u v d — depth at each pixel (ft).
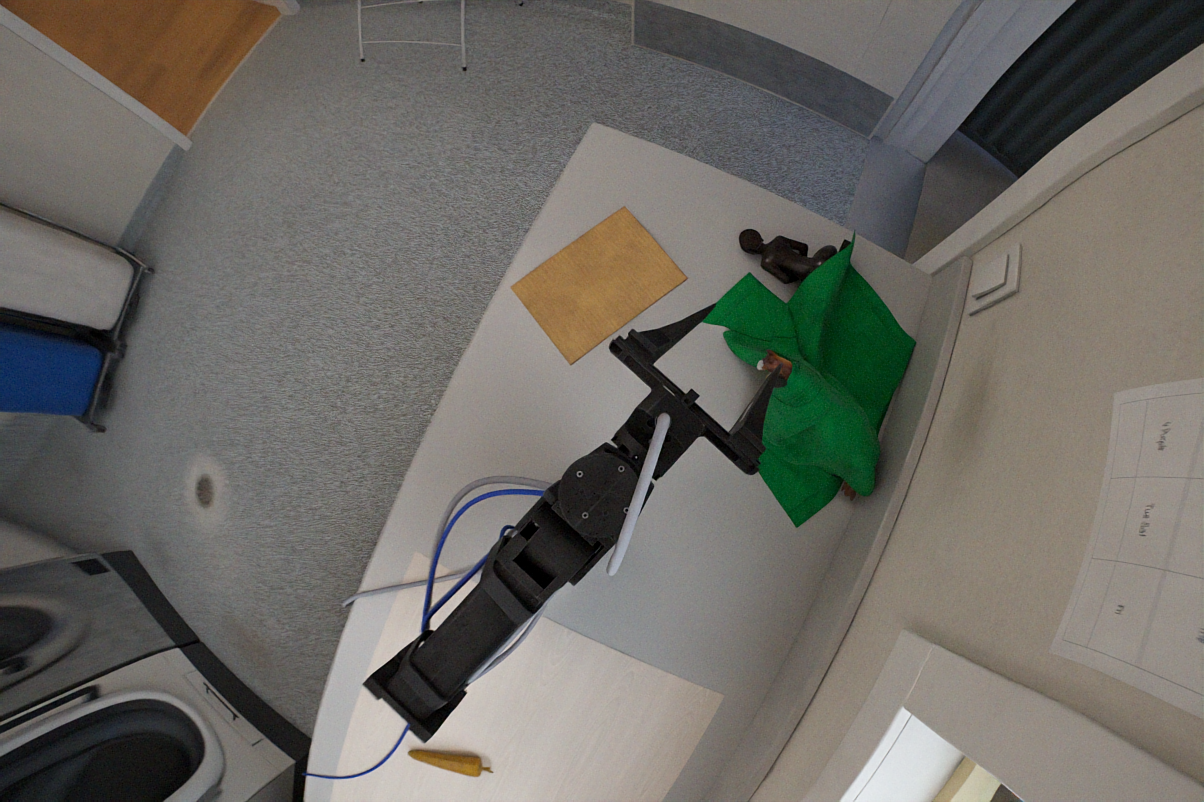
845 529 2.296
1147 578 0.616
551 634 2.265
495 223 5.570
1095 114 3.652
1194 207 0.784
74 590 3.875
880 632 1.709
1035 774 0.611
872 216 5.518
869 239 5.488
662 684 2.234
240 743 3.741
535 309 2.407
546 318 2.401
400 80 5.841
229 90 6.088
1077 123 3.820
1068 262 1.238
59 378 4.543
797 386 1.883
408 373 5.411
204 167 5.865
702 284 2.420
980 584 1.285
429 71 5.842
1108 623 0.656
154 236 5.775
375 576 2.302
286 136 5.813
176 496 5.309
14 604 3.468
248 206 5.702
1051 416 1.222
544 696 2.235
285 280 5.559
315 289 5.535
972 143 5.666
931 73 3.966
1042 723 0.660
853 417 1.932
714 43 5.210
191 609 5.148
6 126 4.394
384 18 6.050
